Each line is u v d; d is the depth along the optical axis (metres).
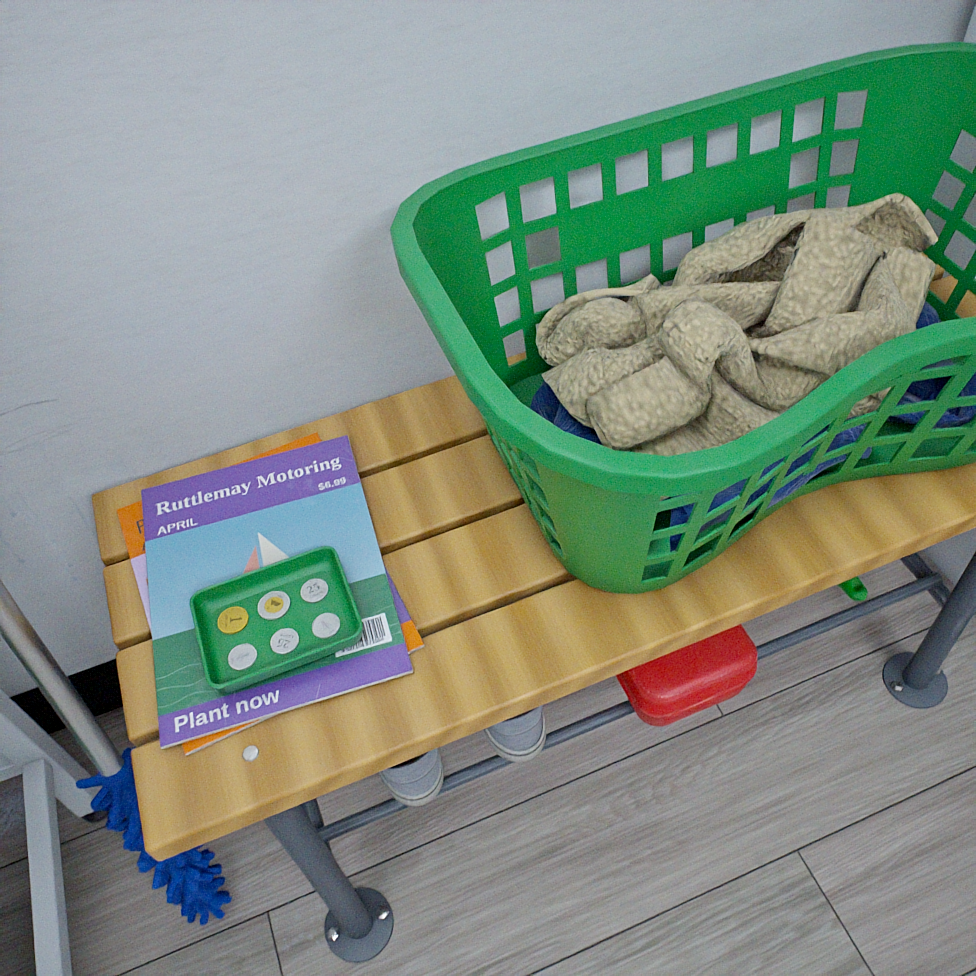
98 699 1.228
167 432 0.953
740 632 0.958
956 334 0.634
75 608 1.090
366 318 0.945
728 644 0.949
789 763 1.138
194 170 0.766
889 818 1.088
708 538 0.730
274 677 0.749
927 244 0.877
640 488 0.579
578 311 0.845
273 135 0.770
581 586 0.793
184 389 0.922
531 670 0.746
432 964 1.023
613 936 1.029
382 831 1.120
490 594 0.795
